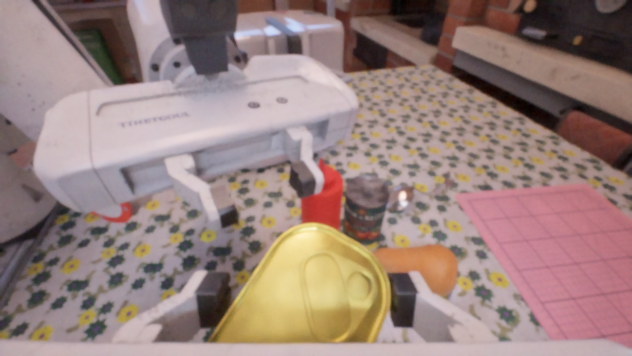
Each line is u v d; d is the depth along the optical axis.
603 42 0.712
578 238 0.449
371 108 0.815
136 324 0.089
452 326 0.090
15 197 0.420
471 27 1.048
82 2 1.947
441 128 0.726
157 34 0.202
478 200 0.518
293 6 2.829
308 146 0.175
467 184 0.556
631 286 0.383
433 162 0.612
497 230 0.463
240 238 0.455
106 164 0.133
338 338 0.108
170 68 0.201
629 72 0.680
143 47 0.214
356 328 0.109
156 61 0.201
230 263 0.419
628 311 0.357
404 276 0.118
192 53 0.172
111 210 0.247
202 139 0.154
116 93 0.168
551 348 0.073
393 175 0.578
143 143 0.143
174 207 0.509
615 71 0.684
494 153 0.638
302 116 0.184
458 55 1.118
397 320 0.111
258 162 0.190
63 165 0.126
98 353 0.070
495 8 1.006
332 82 0.216
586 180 0.564
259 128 0.170
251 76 0.205
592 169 0.592
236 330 0.107
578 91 0.713
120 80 2.597
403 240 0.451
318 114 0.189
